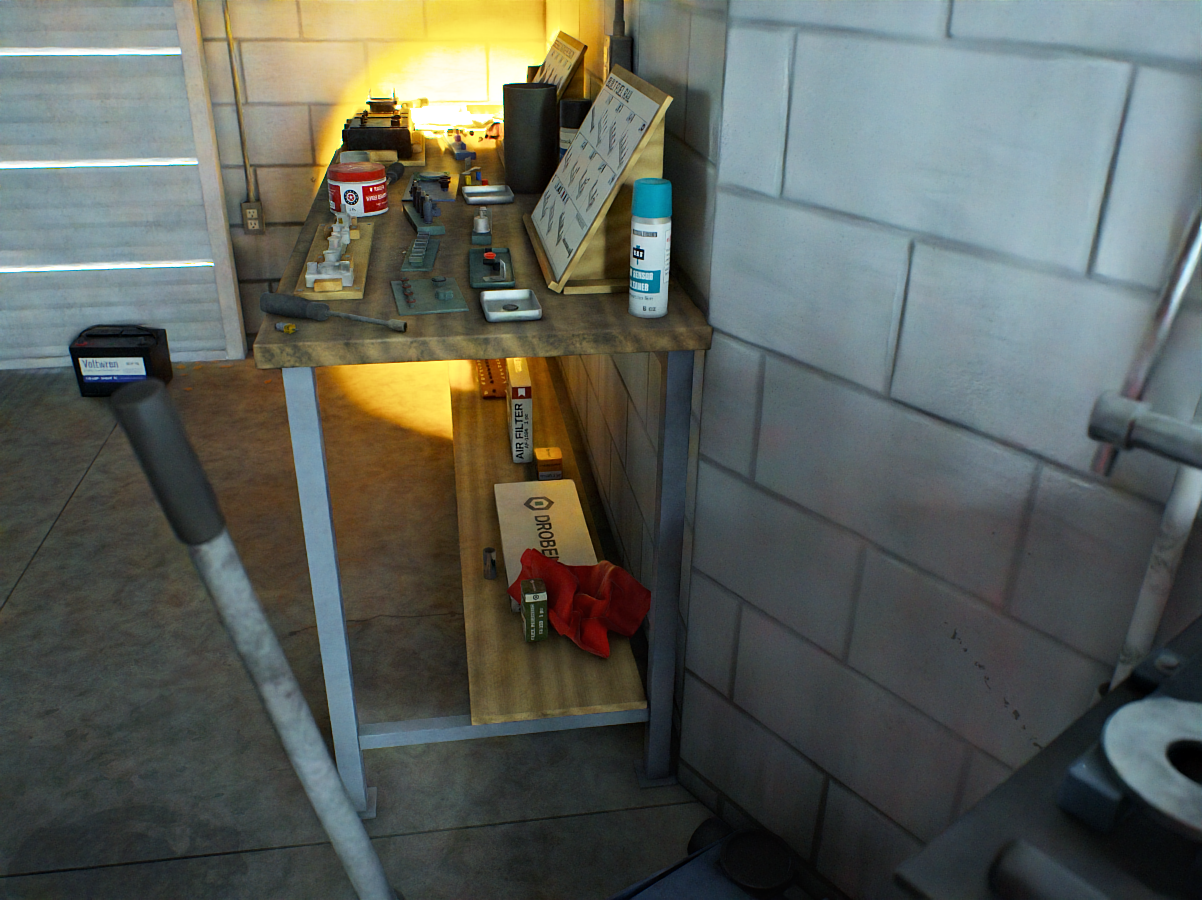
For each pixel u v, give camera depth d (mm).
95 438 3040
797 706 1505
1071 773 639
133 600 2298
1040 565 1114
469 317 1438
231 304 3544
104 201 3339
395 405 3298
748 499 1464
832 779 1491
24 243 3355
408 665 2112
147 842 1680
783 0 1176
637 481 2190
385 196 1977
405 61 3361
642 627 2246
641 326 1418
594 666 1827
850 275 1210
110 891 1590
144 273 3457
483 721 1707
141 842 1679
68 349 3532
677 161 1662
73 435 3055
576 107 1916
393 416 3221
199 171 3329
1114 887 599
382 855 1668
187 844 1678
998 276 1058
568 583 1843
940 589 1233
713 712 1678
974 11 998
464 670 2101
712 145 1449
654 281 1428
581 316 1451
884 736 1378
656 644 1688
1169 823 595
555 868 1652
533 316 1426
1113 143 932
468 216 1973
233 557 722
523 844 1695
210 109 3297
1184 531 938
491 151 2603
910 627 1288
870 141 1136
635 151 1462
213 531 698
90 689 2021
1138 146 912
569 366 3275
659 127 1485
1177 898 592
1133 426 627
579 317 1447
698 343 1431
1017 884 574
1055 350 1031
